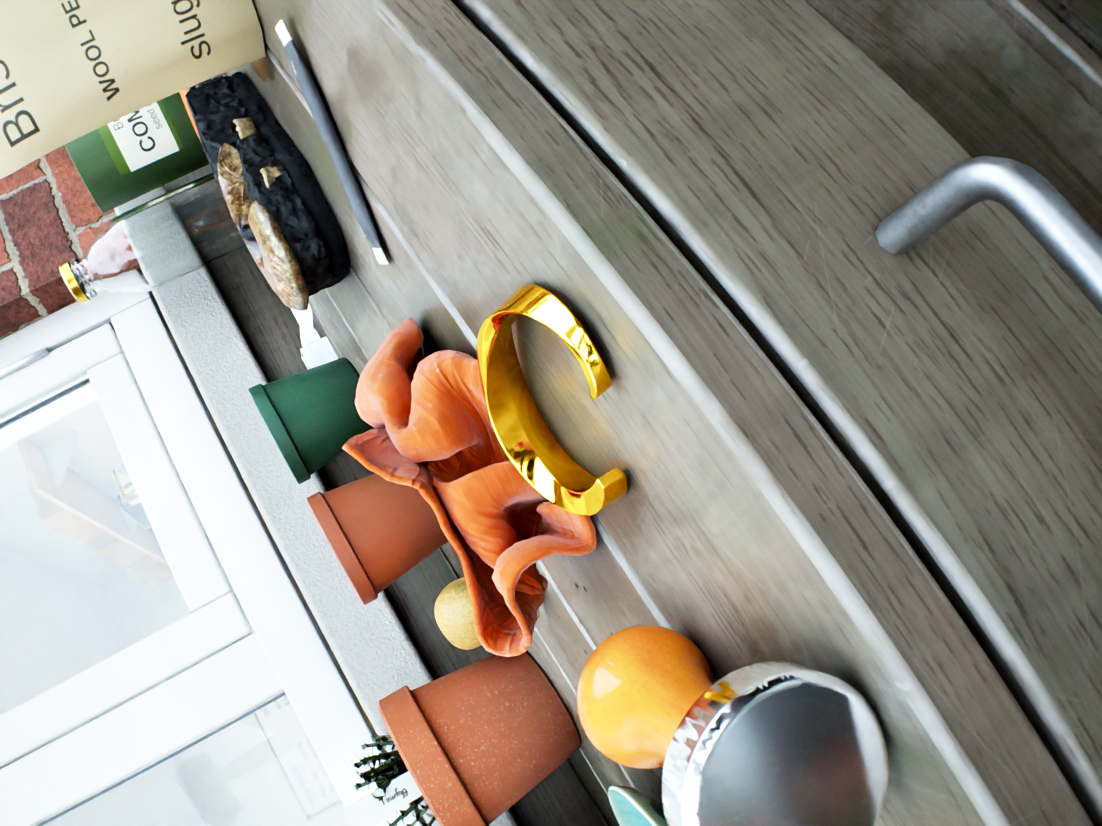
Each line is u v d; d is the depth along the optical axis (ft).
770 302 0.501
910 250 0.525
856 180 0.551
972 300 0.509
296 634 2.200
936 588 0.426
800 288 0.507
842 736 0.432
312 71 0.901
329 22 0.751
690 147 0.556
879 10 1.037
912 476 0.452
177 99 2.073
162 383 2.517
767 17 0.629
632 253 0.518
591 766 1.597
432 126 0.651
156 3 0.931
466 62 0.592
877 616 0.419
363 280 1.249
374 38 0.664
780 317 0.496
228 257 2.415
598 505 0.647
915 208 0.481
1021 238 0.536
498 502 0.815
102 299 2.648
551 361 0.677
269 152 1.192
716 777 0.419
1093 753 0.380
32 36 0.904
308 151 1.144
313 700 2.126
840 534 0.439
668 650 0.637
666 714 0.557
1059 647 0.407
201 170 2.564
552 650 1.336
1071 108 0.839
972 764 0.383
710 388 0.477
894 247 0.516
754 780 0.422
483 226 0.664
